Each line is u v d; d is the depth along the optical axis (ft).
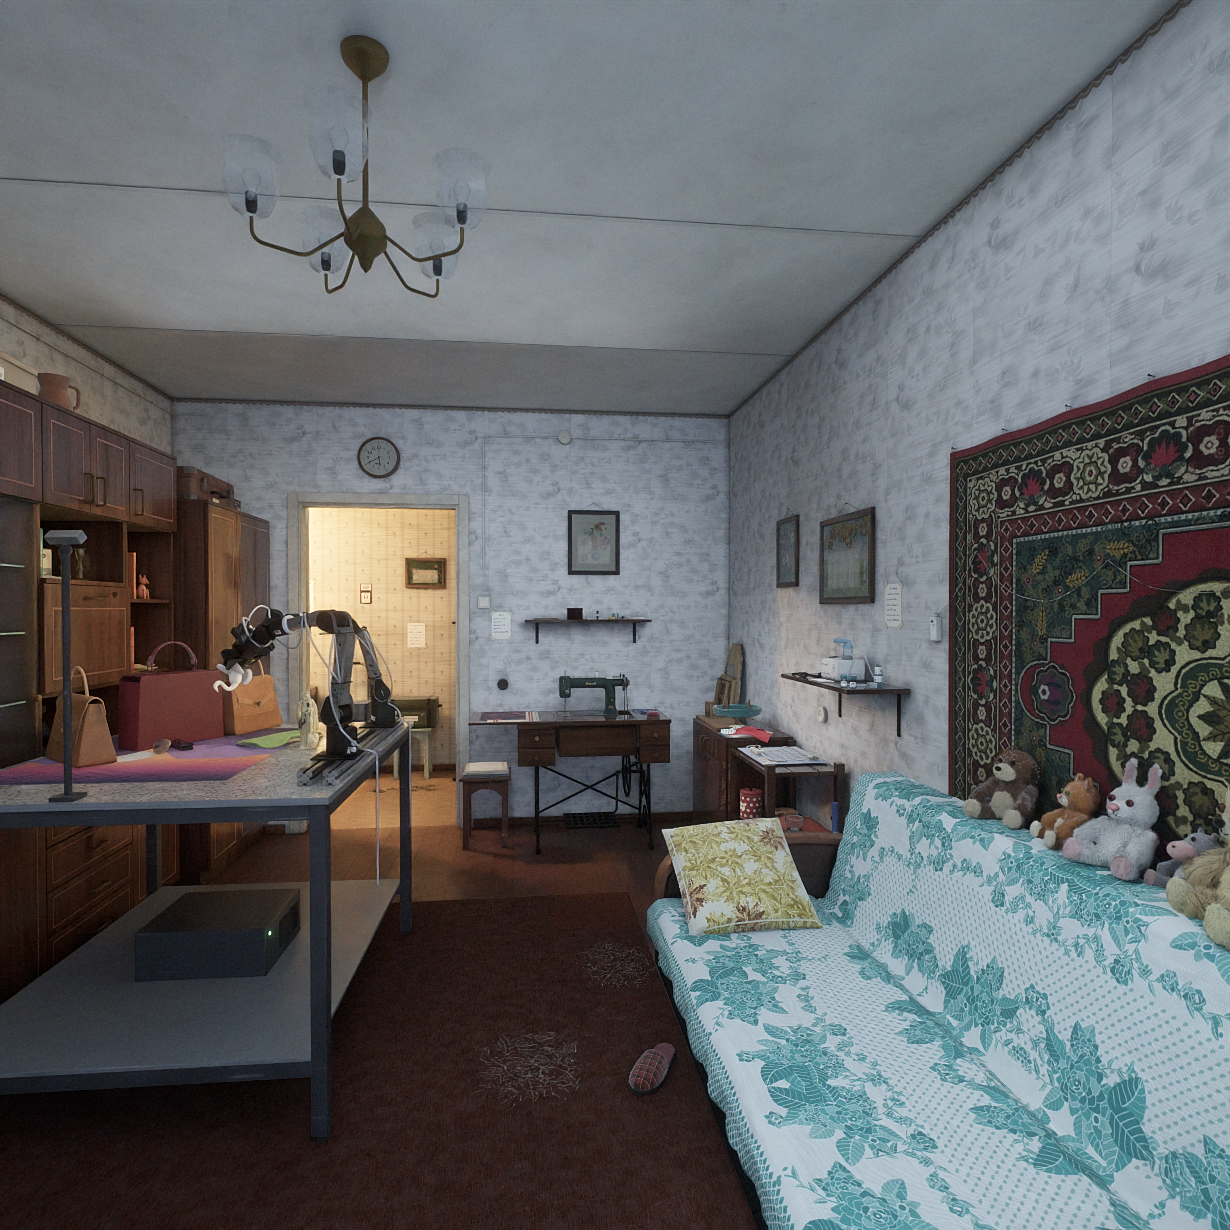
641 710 15.232
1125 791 5.266
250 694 9.626
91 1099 6.869
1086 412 5.898
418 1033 7.935
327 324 10.917
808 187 7.374
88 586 9.314
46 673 8.485
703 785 13.483
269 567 14.810
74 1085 6.124
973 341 7.425
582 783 15.176
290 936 8.431
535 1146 6.266
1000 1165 4.238
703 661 16.042
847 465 10.275
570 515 15.593
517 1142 6.313
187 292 9.811
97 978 7.636
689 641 16.000
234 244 8.520
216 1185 5.843
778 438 13.000
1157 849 5.251
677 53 5.594
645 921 10.813
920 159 6.915
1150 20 5.283
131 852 10.336
